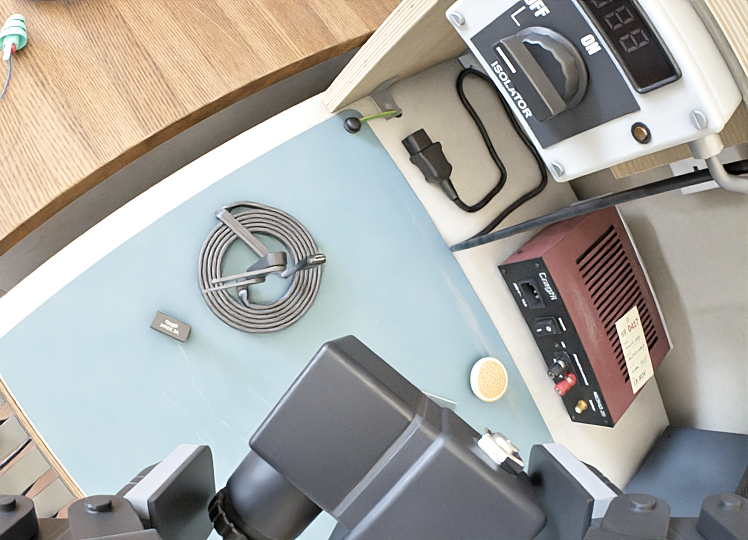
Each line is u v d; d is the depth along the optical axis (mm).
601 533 58
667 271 511
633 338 464
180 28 379
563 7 149
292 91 579
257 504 107
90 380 359
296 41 417
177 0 377
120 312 367
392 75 407
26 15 326
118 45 361
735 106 137
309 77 561
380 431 97
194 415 387
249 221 393
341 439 98
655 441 587
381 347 440
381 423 97
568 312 429
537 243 462
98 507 77
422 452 95
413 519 95
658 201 466
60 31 340
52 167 347
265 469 107
